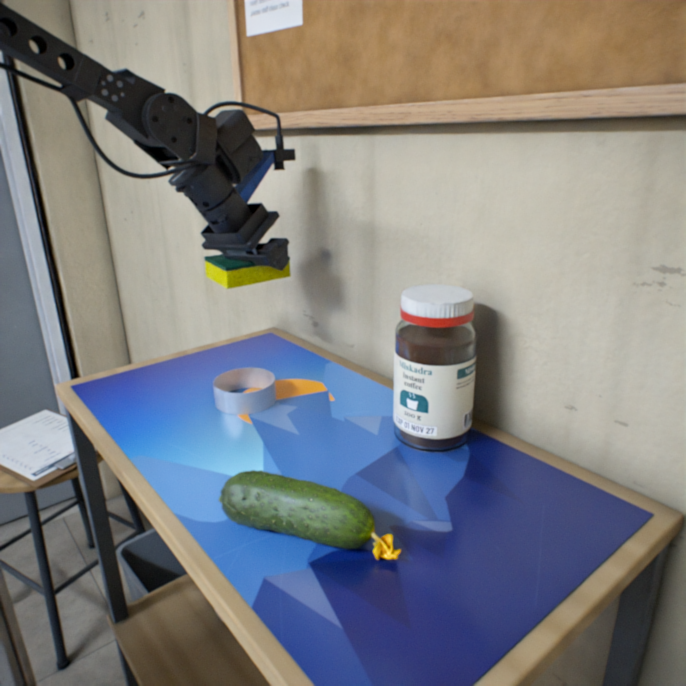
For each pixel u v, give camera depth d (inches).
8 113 58.14
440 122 23.41
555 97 19.26
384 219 28.67
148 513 21.01
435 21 22.74
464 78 22.30
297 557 18.10
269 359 34.05
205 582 17.32
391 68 25.17
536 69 19.88
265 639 15.25
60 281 66.06
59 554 66.17
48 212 62.33
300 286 36.41
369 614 15.90
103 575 35.56
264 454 23.96
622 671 22.15
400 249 28.27
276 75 32.10
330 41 27.89
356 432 25.55
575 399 22.42
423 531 19.15
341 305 33.37
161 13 42.67
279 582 17.11
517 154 21.86
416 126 25.54
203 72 39.75
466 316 22.05
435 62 23.21
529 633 15.26
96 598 59.72
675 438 19.65
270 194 36.63
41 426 55.94
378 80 25.97
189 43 40.35
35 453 51.16
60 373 68.35
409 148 26.19
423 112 23.94
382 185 28.20
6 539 68.85
